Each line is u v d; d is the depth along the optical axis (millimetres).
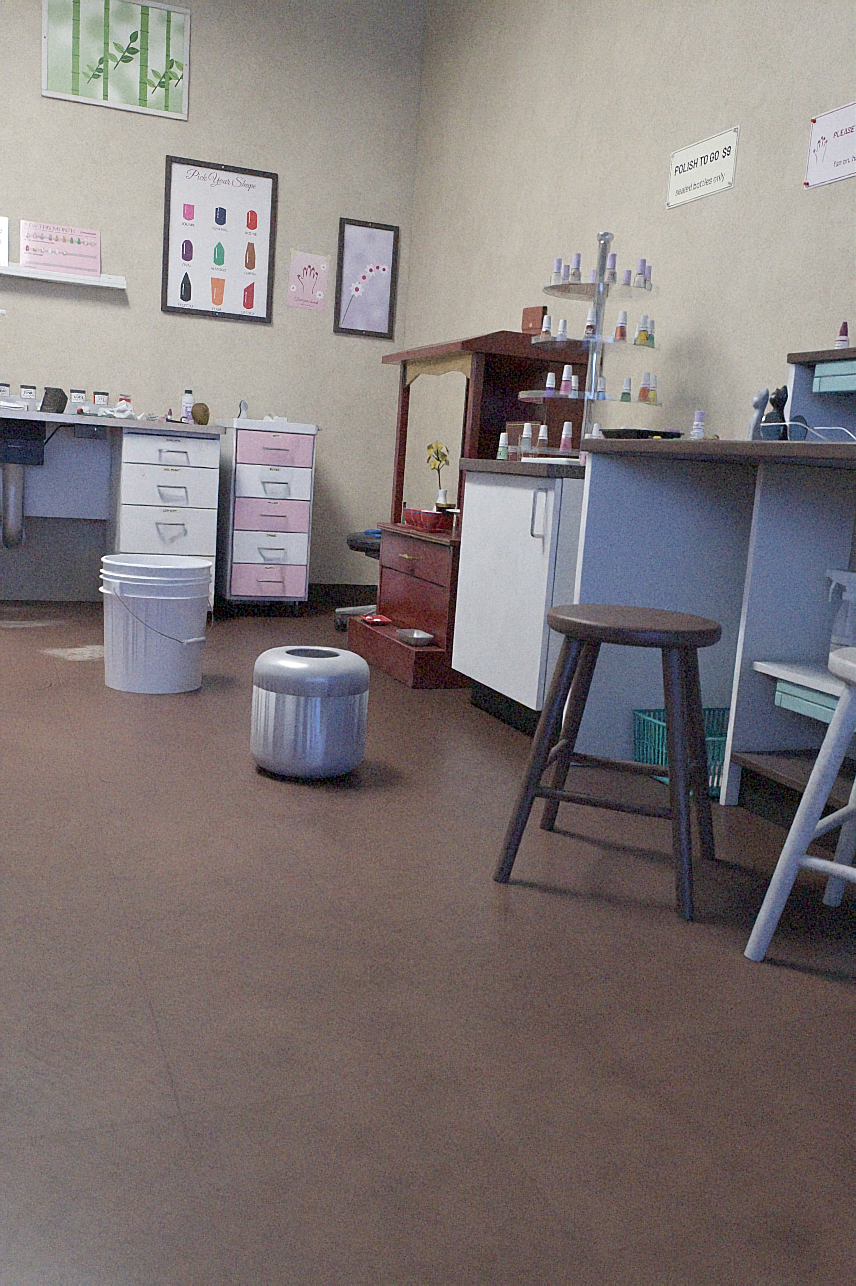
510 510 2827
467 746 2706
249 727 2738
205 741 2578
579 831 2124
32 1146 1067
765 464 2251
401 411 3833
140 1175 1036
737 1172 1105
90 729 2611
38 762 2318
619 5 3292
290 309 4769
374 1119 1150
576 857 1979
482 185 4200
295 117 4641
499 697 3041
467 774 2460
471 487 3056
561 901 1771
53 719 2679
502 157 4037
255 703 2339
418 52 4784
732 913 1772
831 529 2342
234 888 1728
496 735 2838
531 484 2719
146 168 4460
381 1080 1223
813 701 2156
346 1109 1164
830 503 2329
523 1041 1329
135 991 1382
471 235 4292
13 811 2007
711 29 2870
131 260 4498
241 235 4634
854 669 1515
